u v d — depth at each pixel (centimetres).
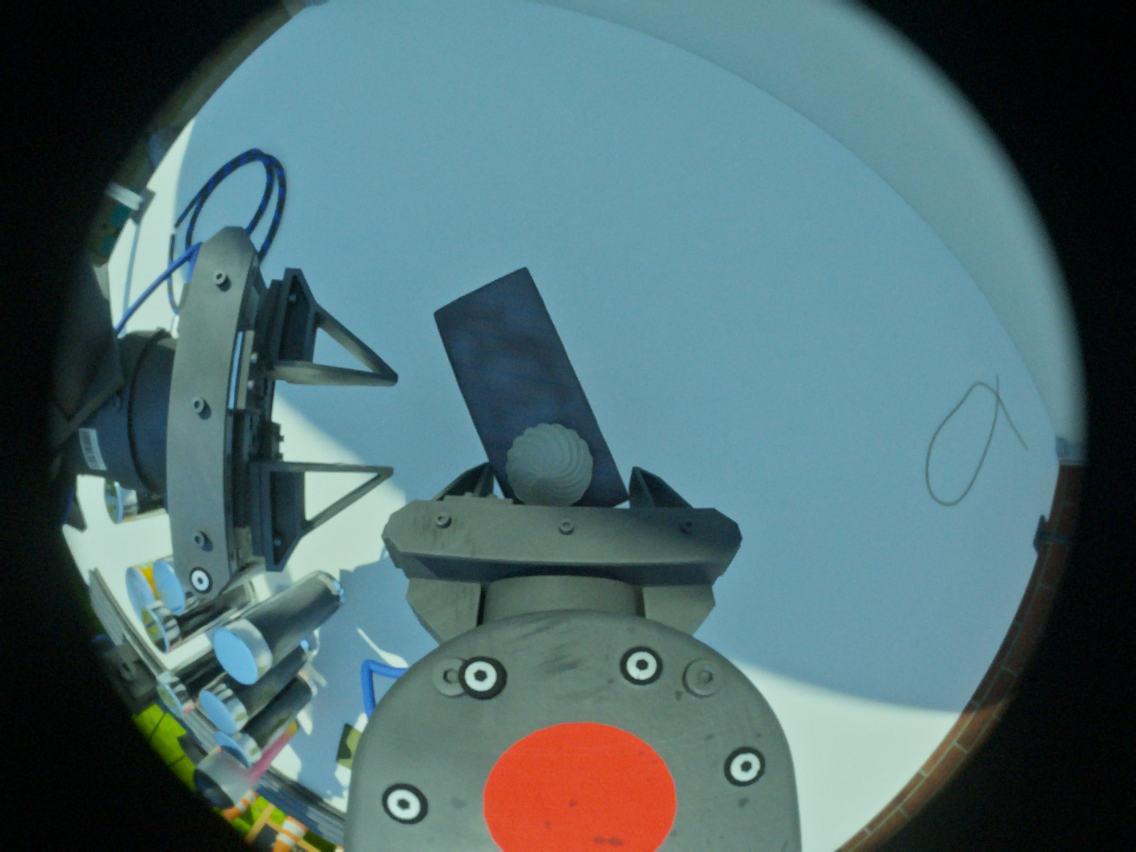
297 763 31.7
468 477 18.4
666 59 32.5
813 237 32.9
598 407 32.5
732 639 32.9
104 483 17.2
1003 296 30.4
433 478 32.2
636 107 32.5
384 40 31.6
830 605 33.2
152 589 21.7
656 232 32.5
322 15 31.1
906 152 26.8
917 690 33.8
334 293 31.9
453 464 32.2
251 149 29.7
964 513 33.7
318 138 31.6
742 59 29.9
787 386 32.9
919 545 33.5
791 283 32.9
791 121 32.9
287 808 28.6
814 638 33.1
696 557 11.6
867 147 30.7
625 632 5.4
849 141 31.9
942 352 33.5
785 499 32.9
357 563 32.0
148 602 21.4
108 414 7.0
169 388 8.7
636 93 32.5
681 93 32.6
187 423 8.0
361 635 32.0
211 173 31.1
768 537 32.9
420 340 32.1
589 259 32.4
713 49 30.5
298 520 12.3
